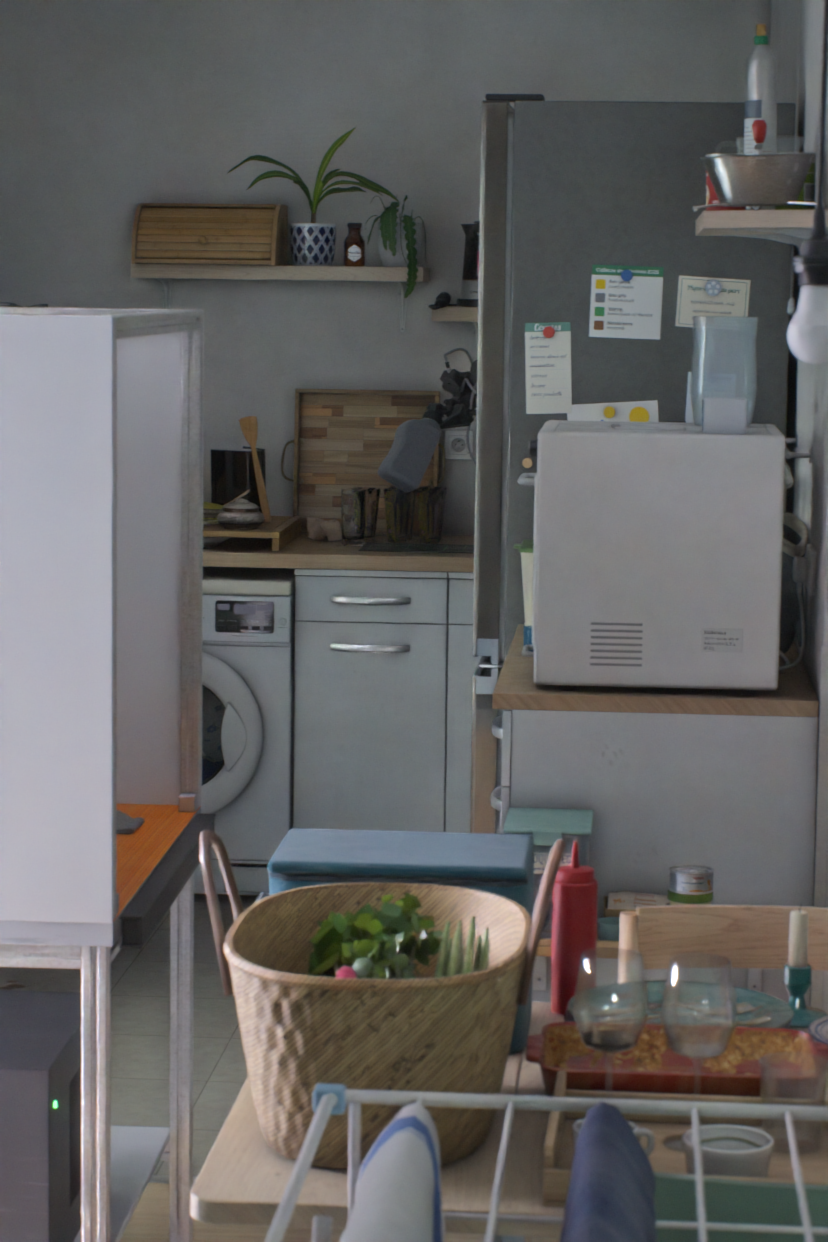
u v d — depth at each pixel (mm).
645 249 5913
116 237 7889
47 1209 3922
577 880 3406
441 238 7817
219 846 3004
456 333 7845
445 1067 2785
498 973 2794
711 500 4952
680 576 4972
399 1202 2150
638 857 5007
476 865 3226
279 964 3094
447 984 2747
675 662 4991
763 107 5379
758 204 4960
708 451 4942
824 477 4973
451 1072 2793
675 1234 2532
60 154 7874
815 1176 2806
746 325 5914
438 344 7852
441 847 3325
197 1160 5244
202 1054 5959
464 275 7680
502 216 5929
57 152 7874
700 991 3423
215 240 7621
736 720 4964
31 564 3720
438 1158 2354
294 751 7389
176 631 4587
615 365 5946
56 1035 4074
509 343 5982
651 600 4981
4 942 3790
